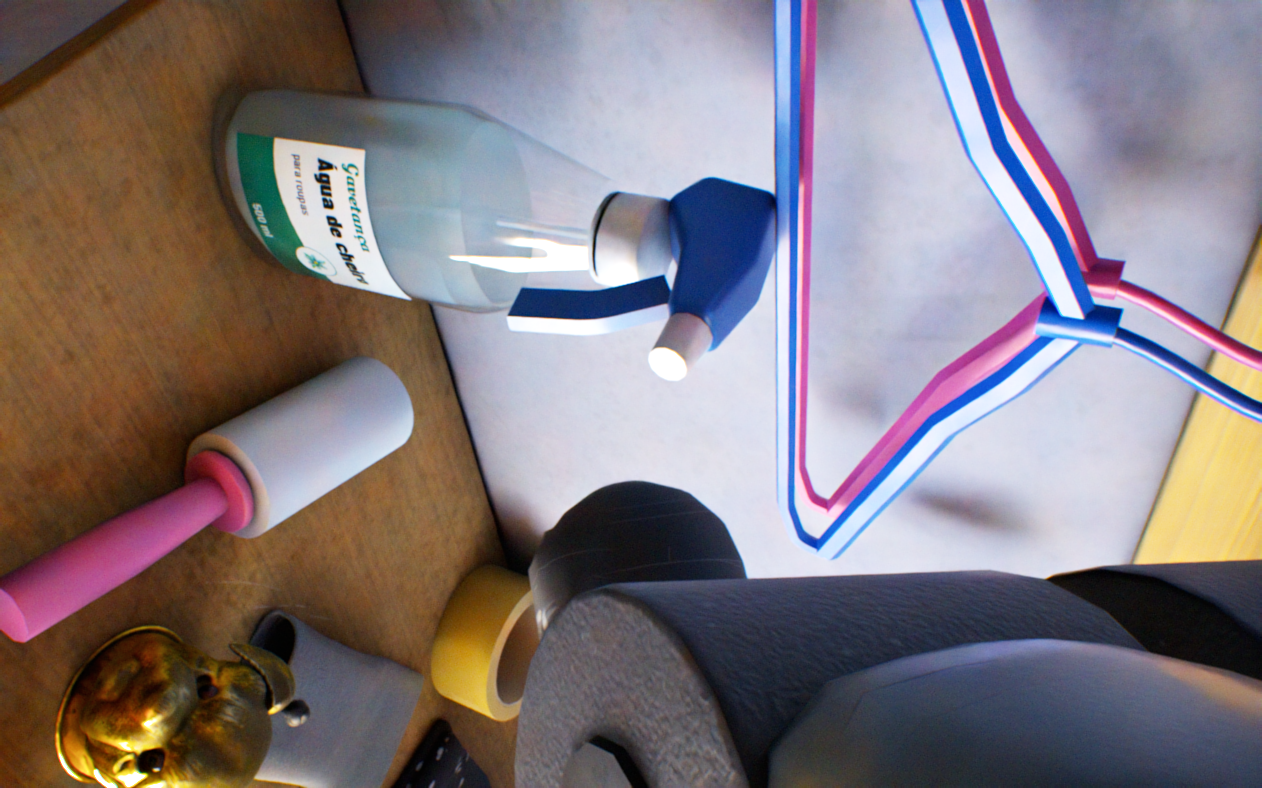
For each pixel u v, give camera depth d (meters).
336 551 0.588
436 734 0.732
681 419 0.560
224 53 0.430
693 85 0.415
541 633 0.129
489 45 0.454
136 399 0.441
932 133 0.377
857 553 0.561
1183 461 0.400
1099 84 0.336
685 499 0.124
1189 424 0.388
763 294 0.470
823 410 0.501
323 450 0.475
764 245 0.346
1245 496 0.397
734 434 0.546
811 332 0.471
